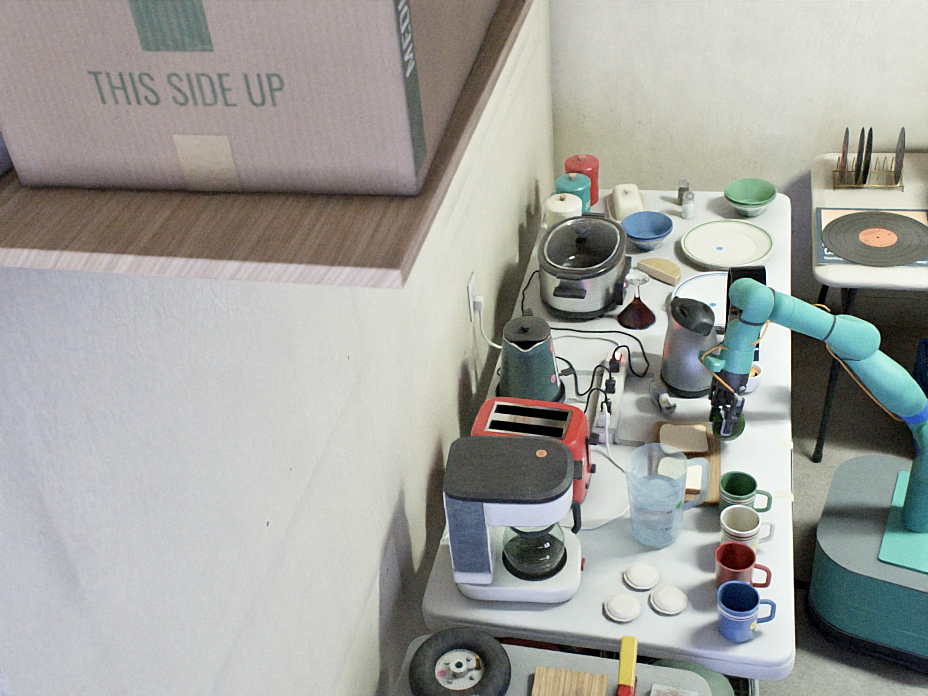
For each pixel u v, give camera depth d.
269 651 1.718
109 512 1.235
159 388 1.321
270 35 0.862
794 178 3.908
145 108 0.924
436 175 0.954
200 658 1.486
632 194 3.538
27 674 1.116
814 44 3.618
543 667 2.210
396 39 0.844
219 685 1.551
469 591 2.359
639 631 2.280
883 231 3.331
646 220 3.427
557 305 3.115
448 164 0.968
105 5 0.876
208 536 1.479
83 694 1.217
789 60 3.665
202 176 0.954
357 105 0.884
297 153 0.922
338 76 0.872
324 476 1.900
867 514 3.064
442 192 0.949
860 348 2.603
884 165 3.640
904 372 2.715
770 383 2.848
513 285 3.478
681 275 3.265
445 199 2.574
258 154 0.930
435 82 0.963
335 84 0.877
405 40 0.859
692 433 2.682
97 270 0.914
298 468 1.778
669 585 2.355
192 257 0.884
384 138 0.897
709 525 2.488
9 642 1.083
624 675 2.036
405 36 0.859
